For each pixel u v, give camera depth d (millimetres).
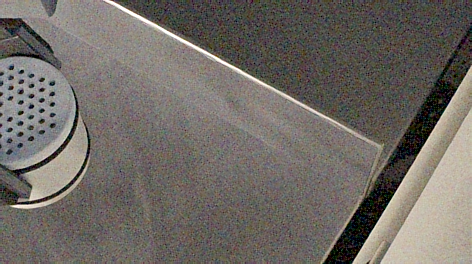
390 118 583
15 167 396
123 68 600
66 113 404
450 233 239
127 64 599
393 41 613
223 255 535
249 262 533
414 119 592
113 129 577
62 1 579
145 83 594
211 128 578
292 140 548
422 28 619
